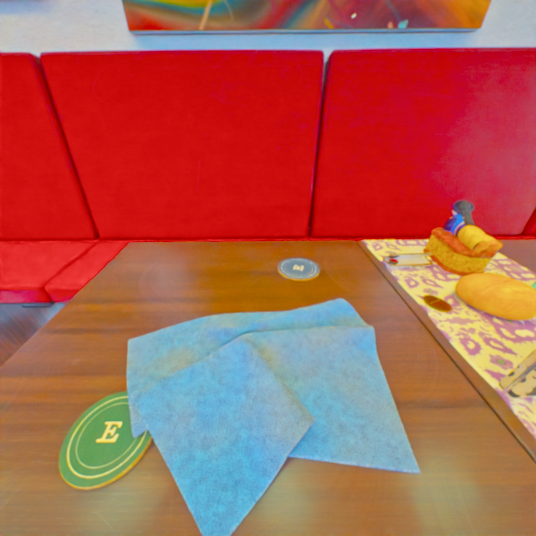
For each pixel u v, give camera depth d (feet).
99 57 3.445
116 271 1.743
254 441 0.789
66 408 0.915
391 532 0.635
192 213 4.505
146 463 0.767
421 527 0.643
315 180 4.325
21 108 3.724
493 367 1.049
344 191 4.335
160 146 3.970
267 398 0.875
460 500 0.687
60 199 4.378
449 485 0.715
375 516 0.661
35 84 3.589
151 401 0.868
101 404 0.910
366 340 1.129
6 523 0.655
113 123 3.818
